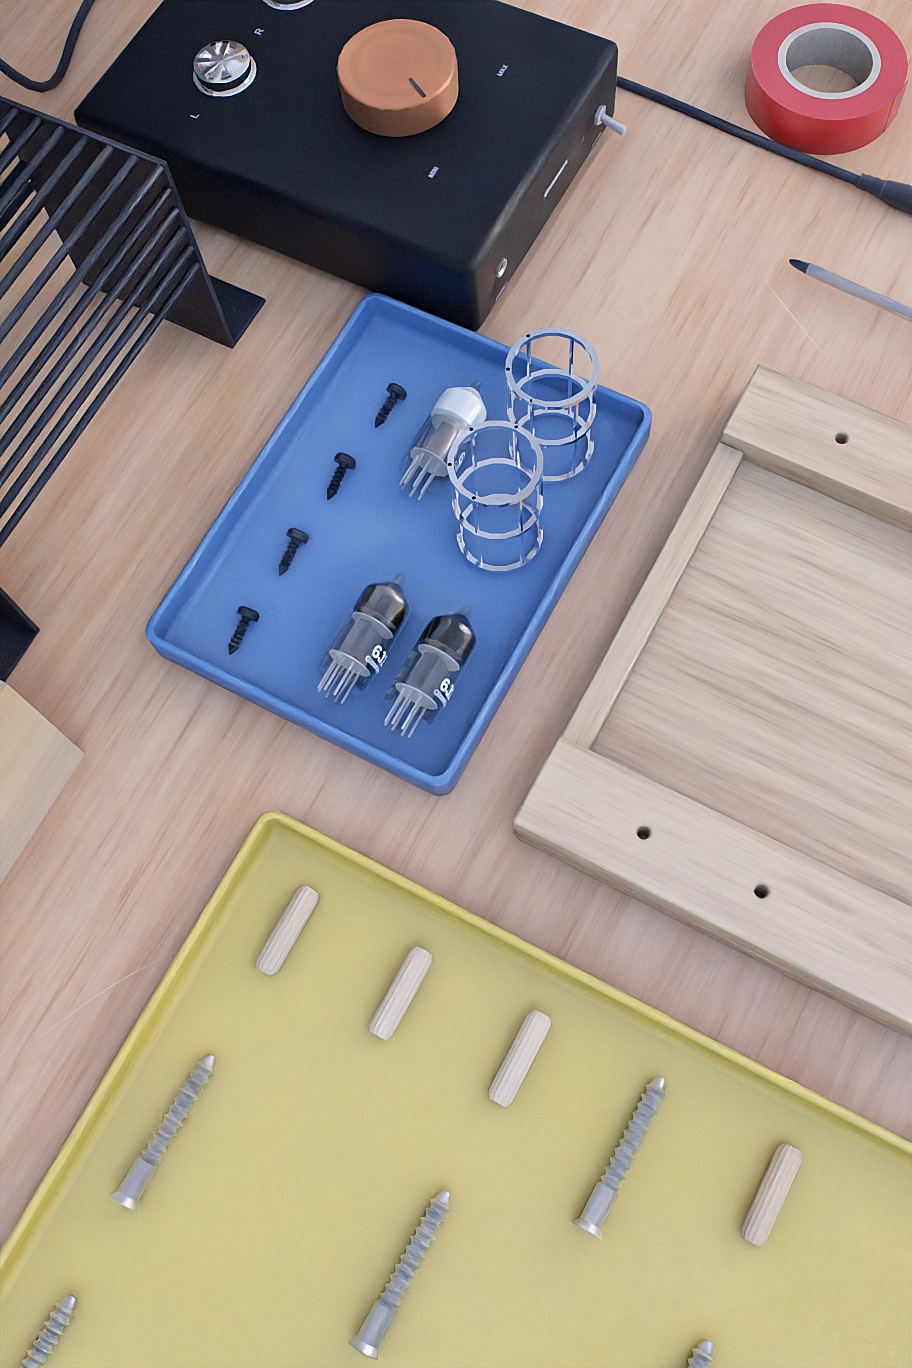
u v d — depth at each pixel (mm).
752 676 432
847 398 477
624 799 408
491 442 476
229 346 499
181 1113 394
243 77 485
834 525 449
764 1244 379
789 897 394
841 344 485
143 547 473
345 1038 406
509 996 408
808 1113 390
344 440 480
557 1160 390
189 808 438
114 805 440
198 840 434
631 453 457
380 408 483
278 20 500
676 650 437
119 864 433
